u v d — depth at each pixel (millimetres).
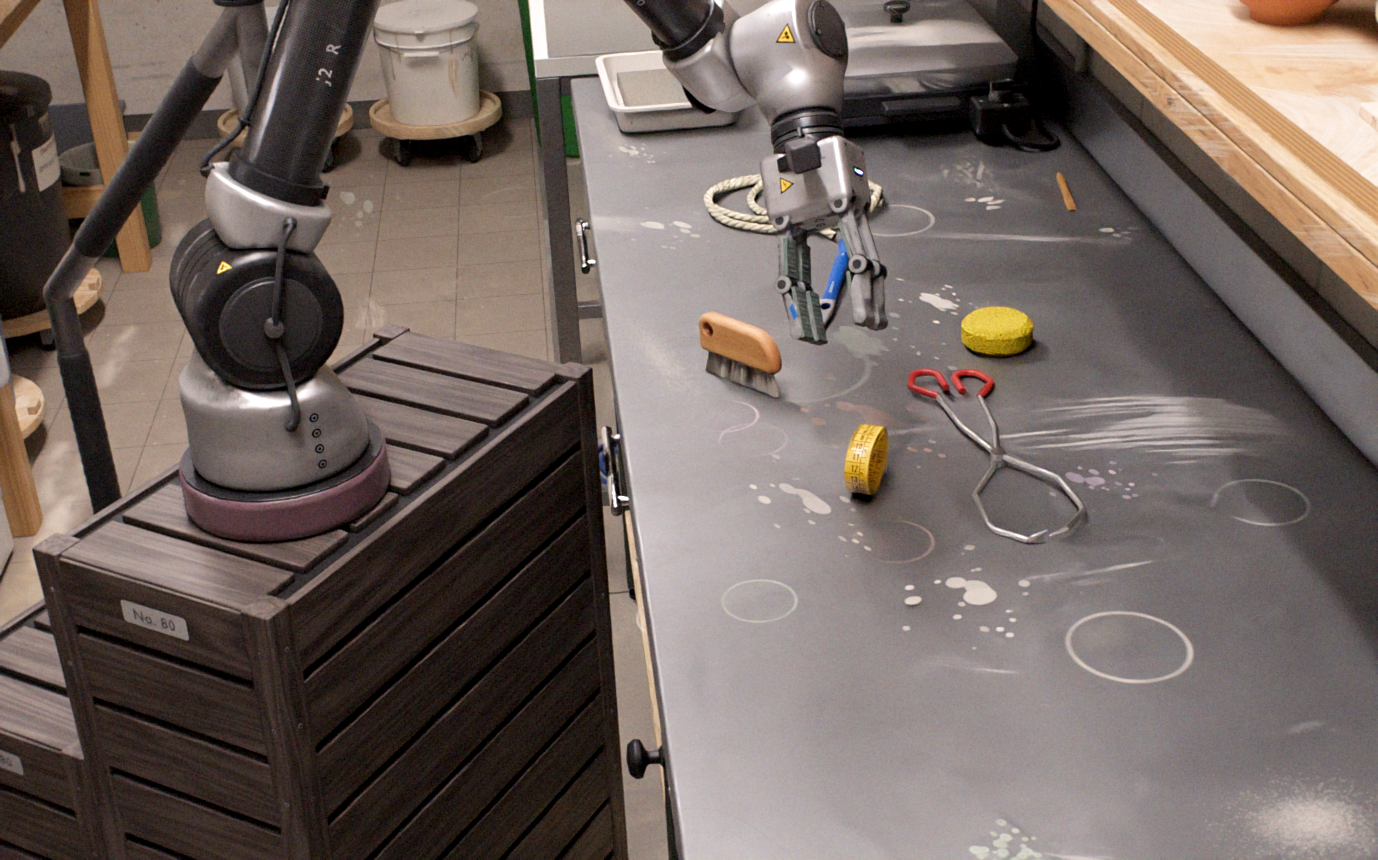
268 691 1470
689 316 1861
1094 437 1597
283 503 1516
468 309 4041
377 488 1577
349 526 1559
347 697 1550
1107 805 1166
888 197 2136
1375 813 1152
